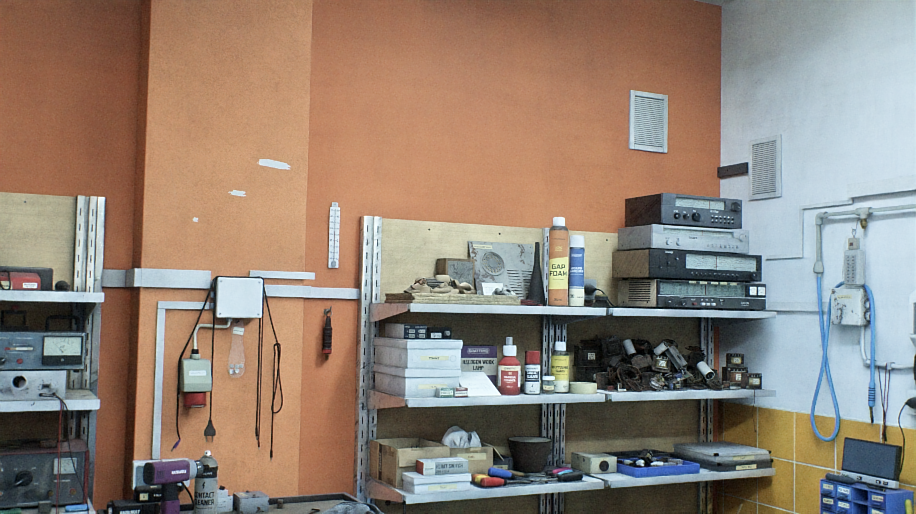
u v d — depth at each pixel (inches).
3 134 117.92
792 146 153.13
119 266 123.36
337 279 136.33
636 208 150.19
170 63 118.67
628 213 152.01
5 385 103.76
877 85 138.67
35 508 106.52
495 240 146.58
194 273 118.26
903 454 128.41
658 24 163.38
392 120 140.97
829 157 146.18
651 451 156.28
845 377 141.72
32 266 117.64
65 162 120.95
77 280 119.28
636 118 160.22
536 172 151.58
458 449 133.05
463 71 146.47
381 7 140.85
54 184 120.29
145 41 120.84
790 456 150.42
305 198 125.71
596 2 157.87
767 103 158.55
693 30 166.72
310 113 135.44
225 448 119.94
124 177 124.03
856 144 141.65
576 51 155.77
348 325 136.81
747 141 162.45
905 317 132.79
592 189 156.18
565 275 136.16
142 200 117.22
